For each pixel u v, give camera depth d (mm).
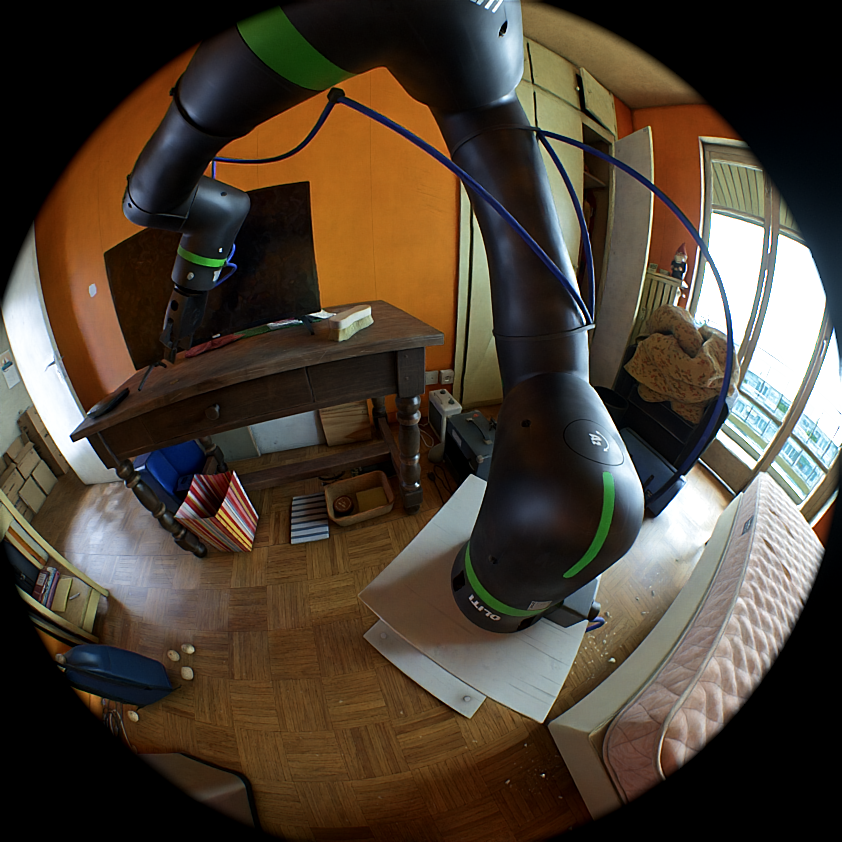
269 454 1305
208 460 1018
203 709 239
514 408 218
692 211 537
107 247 377
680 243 761
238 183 574
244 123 74
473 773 207
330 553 843
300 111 442
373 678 480
